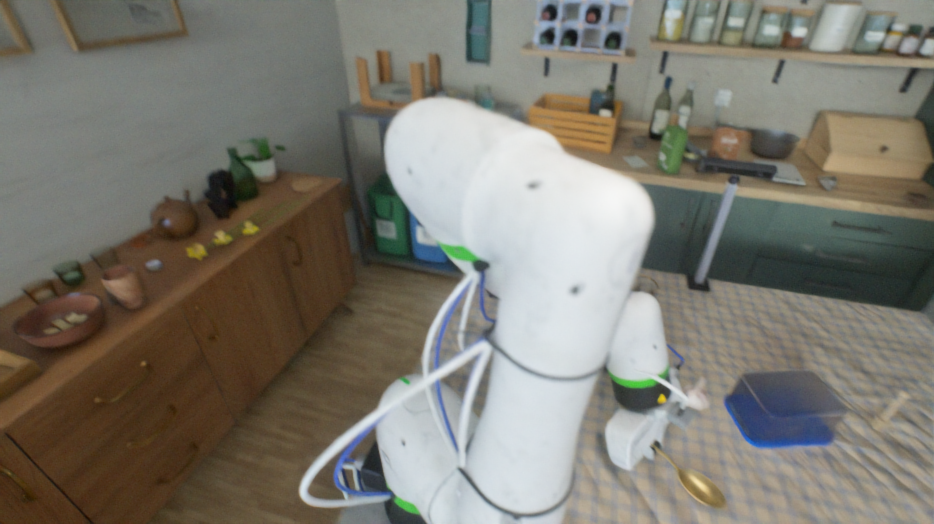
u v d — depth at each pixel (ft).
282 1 6.813
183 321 4.395
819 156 6.535
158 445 4.355
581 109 7.487
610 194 0.977
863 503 2.542
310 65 7.688
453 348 3.488
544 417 1.251
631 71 7.344
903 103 6.579
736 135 6.351
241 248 5.016
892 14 5.605
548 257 1.022
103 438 3.818
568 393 1.206
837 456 2.781
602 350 1.167
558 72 7.666
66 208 4.493
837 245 6.055
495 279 1.786
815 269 6.314
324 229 6.494
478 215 1.177
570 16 7.160
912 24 5.926
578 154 6.703
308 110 7.843
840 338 3.673
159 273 4.590
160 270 4.633
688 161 6.585
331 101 8.445
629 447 2.398
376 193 9.035
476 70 8.027
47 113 4.217
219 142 6.135
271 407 6.316
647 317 2.266
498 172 1.141
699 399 2.982
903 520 2.471
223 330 4.921
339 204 6.767
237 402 5.320
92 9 4.395
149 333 4.062
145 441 4.088
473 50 7.839
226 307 4.909
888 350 3.571
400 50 8.207
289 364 6.993
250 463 5.609
